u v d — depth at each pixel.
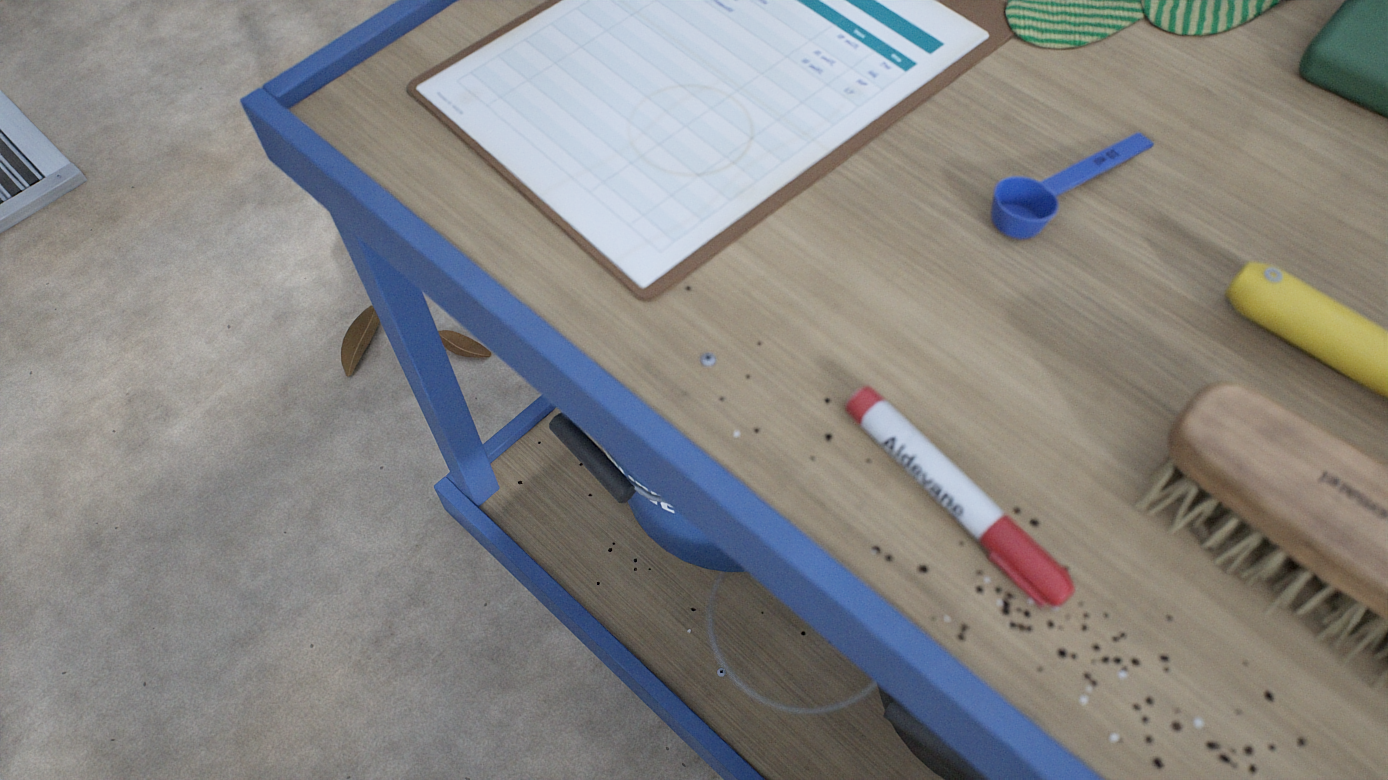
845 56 0.683
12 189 1.713
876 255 0.606
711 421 0.554
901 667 0.483
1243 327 0.574
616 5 0.714
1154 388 0.556
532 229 0.623
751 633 1.015
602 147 0.648
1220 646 0.486
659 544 1.055
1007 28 0.694
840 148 0.644
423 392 0.915
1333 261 0.595
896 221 0.618
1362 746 0.462
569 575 1.050
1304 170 0.629
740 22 0.702
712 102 0.665
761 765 0.953
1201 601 0.497
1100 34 0.688
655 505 0.943
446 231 0.624
